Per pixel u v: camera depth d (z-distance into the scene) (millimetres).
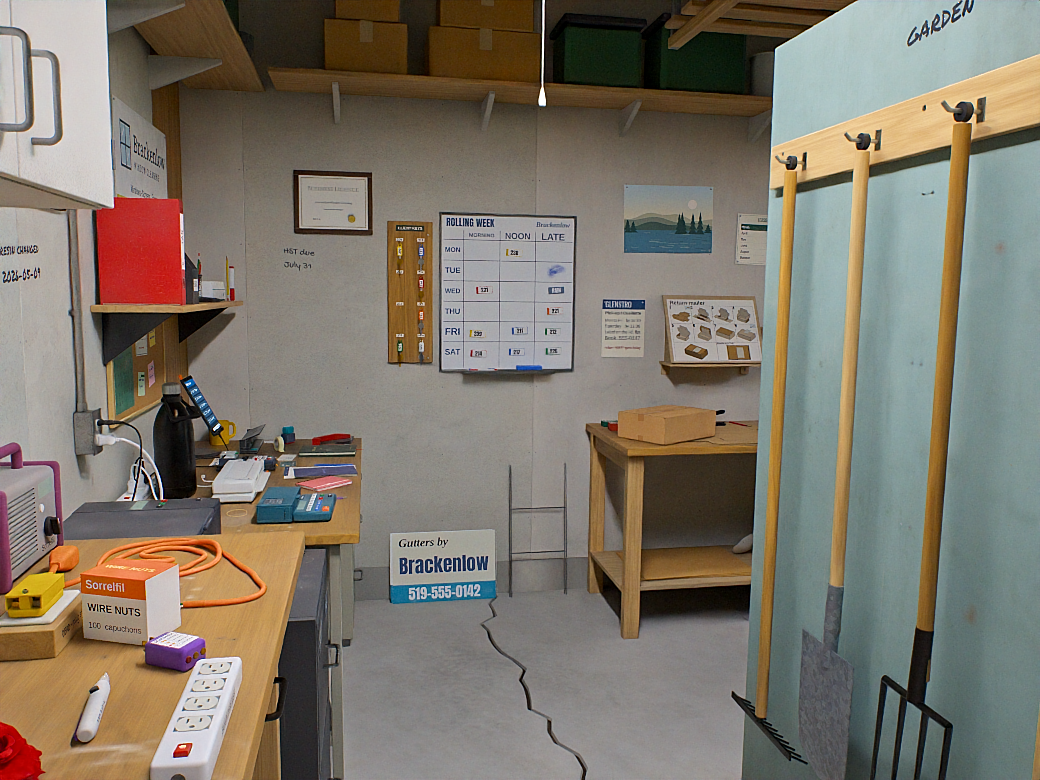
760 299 3855
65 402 2025
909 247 1504
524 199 3597
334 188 3437
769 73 3427
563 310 3674
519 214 3585
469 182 3545
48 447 1913
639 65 3325
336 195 3442
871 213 1616
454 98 3421
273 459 2906
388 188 3485
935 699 1445
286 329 3476
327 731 2035
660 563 3575
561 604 3658
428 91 3306
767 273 2039
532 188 3597
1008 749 1278
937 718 1342
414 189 3506
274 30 3329
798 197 1889
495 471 3717
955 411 1390
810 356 1845
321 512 2246
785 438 1959
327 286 3487
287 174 3404
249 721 901
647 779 2344
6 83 986
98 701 905
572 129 3600
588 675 2981
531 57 3229
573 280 3664
